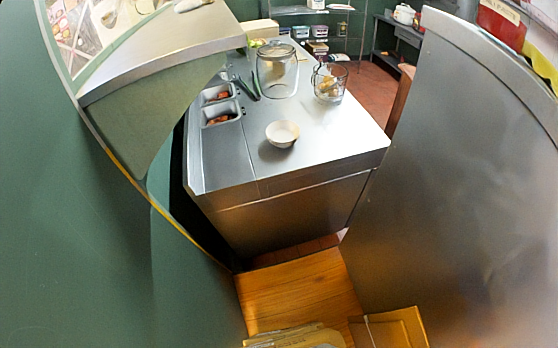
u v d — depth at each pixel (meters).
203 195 0.642
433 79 0.259
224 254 1.123
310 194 0.820
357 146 0.713
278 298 0.972
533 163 0.116
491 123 0.176
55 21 0.964
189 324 0.391
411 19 1.899
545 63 0.078
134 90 0.264
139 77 0.236
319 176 0.739
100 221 0.240
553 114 0.066
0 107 0.053
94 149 0.257
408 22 1.947
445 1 1.256
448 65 0.216
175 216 0.679
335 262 1.066
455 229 0.283
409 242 0.434
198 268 0.610
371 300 0.705
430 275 0.359
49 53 0.121
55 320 0.082
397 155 0.423
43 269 0.100
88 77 0.263
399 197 0.450
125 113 0.287
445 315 0.295
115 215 0.285
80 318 0.122
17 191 0.087
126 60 0.256
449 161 0.278
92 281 0.176
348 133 0.751
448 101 0.245
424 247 0.378
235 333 0.683
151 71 0.238
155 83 0.271
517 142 0.138
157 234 0.424
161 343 0.254
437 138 0.294
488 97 0.168
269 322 0.897
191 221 0.836
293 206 0.858
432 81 0.262
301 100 0.879
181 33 0.292
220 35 0.244
